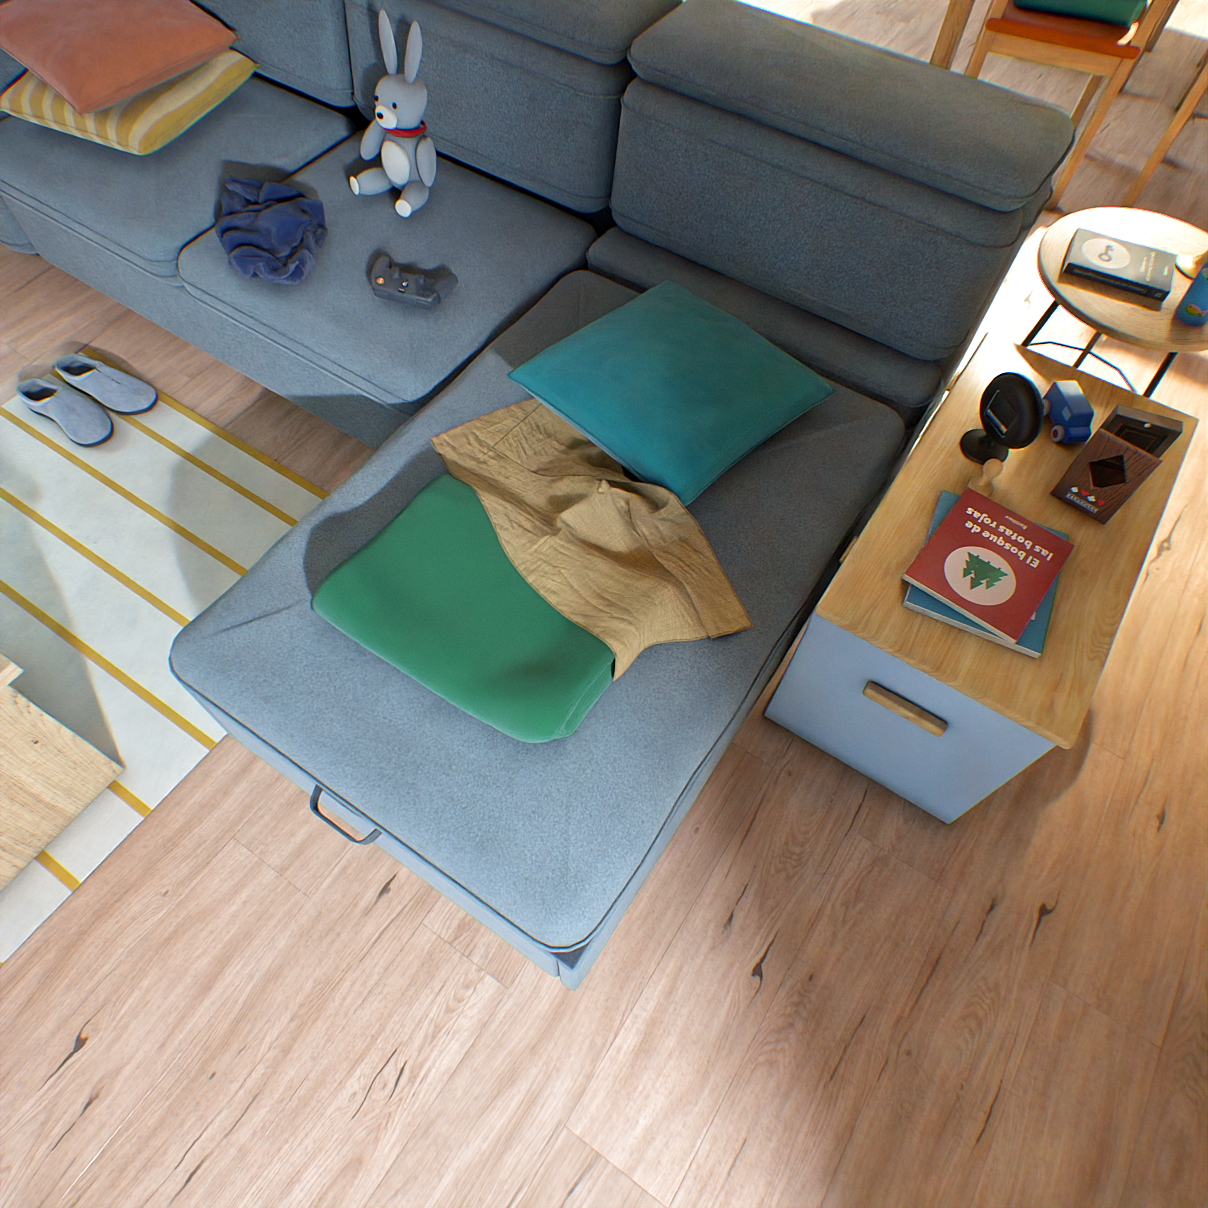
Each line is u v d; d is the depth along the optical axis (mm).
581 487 1343
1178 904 1499
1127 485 1308
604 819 1133
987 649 1256
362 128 2195
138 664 1692
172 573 1808
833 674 1412
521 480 1419
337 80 1937
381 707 1211
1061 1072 1355
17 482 1928
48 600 1766
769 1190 1264
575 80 1600
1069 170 2473
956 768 1406
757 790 1591
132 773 1574
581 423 1400
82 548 1837
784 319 1655
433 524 1310
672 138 1561
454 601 1241
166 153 1895
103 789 1553
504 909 1094
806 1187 1267
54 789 1444
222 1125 1291
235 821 1537
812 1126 1308
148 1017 1366
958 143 1354
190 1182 1252
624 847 1122
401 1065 1339
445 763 1170
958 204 1383
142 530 1866
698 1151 1288
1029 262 2447
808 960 1435
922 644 1258
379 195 1831
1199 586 1861
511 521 1315
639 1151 1286
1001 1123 1316
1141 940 1465
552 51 1609
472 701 1154
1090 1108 1330
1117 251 1606
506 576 1265
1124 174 2694
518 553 1283
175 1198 1242
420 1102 1313
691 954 1436
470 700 1155
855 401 1559
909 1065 1356
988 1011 1400
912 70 1460
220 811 1546
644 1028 1375
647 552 1349
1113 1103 1334
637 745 1190
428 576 1263
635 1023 1378
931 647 1256
